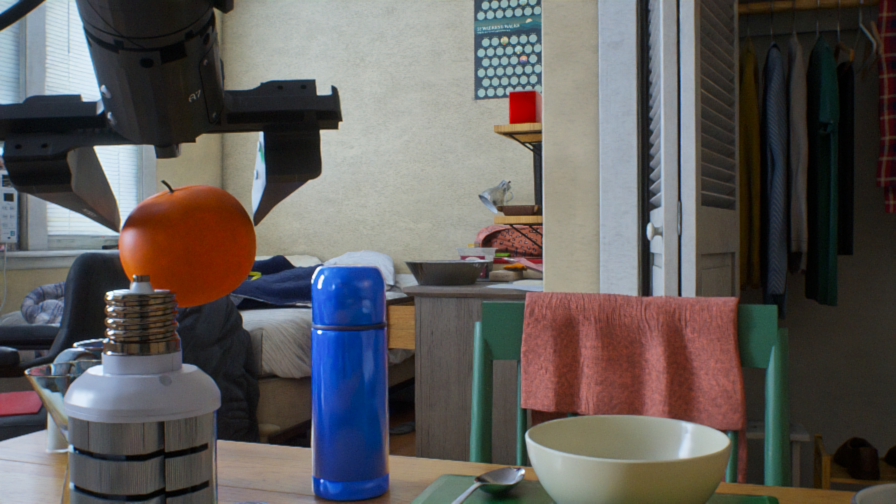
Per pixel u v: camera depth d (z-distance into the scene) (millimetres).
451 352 2558
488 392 1123
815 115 2252
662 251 1663
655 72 1887
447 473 805
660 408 1060
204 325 2844
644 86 2090
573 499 586
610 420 702
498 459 2515
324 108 430
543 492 720
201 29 368
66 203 427
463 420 2550
